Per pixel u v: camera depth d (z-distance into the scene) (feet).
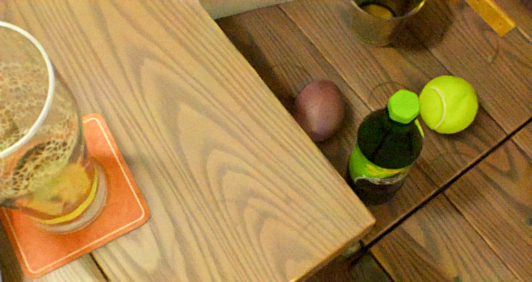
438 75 2.841
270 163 1.657
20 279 1.554
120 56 1.762
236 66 1.752
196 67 1.751
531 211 2.629
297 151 1.668
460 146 2.727
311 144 1.675
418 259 2.563
